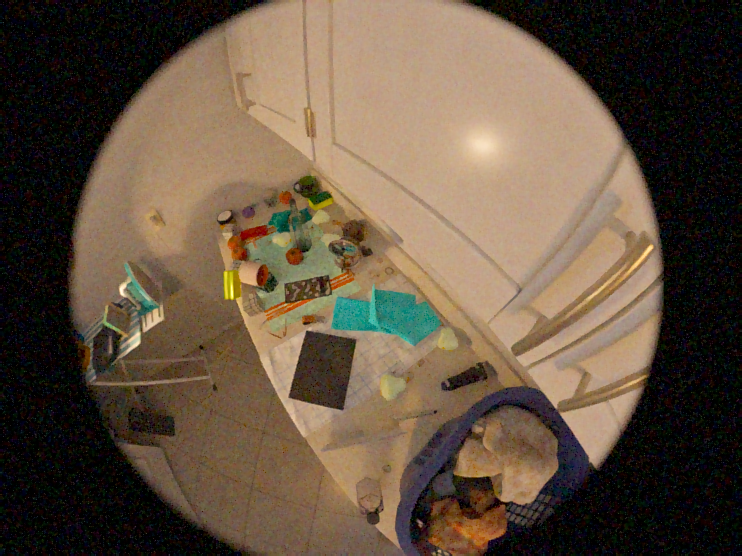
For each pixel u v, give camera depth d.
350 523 0.928
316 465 1.162
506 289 0.152
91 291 0.626
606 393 0.068
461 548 0.223
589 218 0.077
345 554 0.763
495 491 0.304
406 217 0.216
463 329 0.717
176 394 1.297
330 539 0.839
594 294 0.068
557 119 0.069
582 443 0.112
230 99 0.633
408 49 0.108
